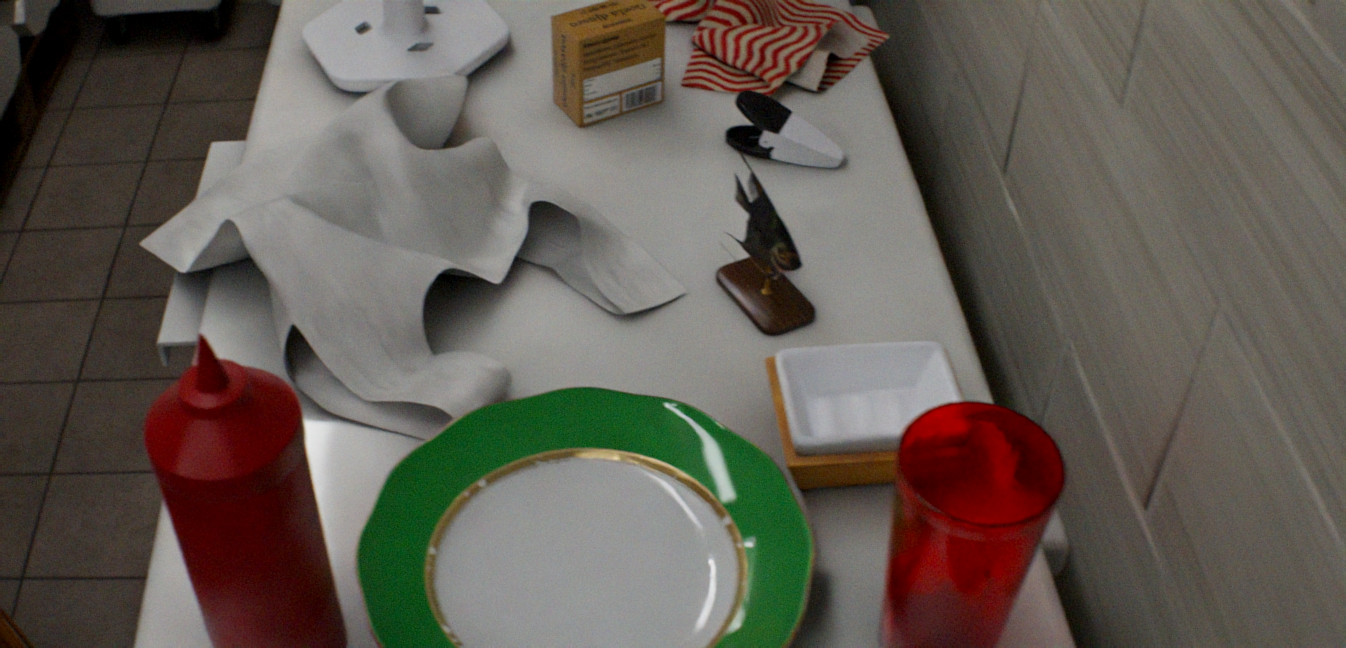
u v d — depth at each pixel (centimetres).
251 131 122.4
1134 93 98.6
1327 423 73.7
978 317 139.0
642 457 92.5
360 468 93.2
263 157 117.5
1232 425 85.1
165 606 84.0
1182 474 92.6
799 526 86.6
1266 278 80.4
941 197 150.7
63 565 192.8
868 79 130.7
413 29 129.4
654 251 111.0
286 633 76.1
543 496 91.1
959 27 140.9
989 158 133.6
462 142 121.3
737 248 111.6
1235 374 84.6
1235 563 84.8
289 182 111.8
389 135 107.8
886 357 96.3
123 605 188.2
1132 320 100.9
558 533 89.0
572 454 92.7
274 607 74.4
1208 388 88.4
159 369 223.5
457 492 89.5
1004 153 128.8
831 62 132.4
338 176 110.8
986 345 136.7
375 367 99.0
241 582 72.6
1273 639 79.7
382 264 99.3
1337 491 72.7
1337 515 73.0
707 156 120.7
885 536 90.2
